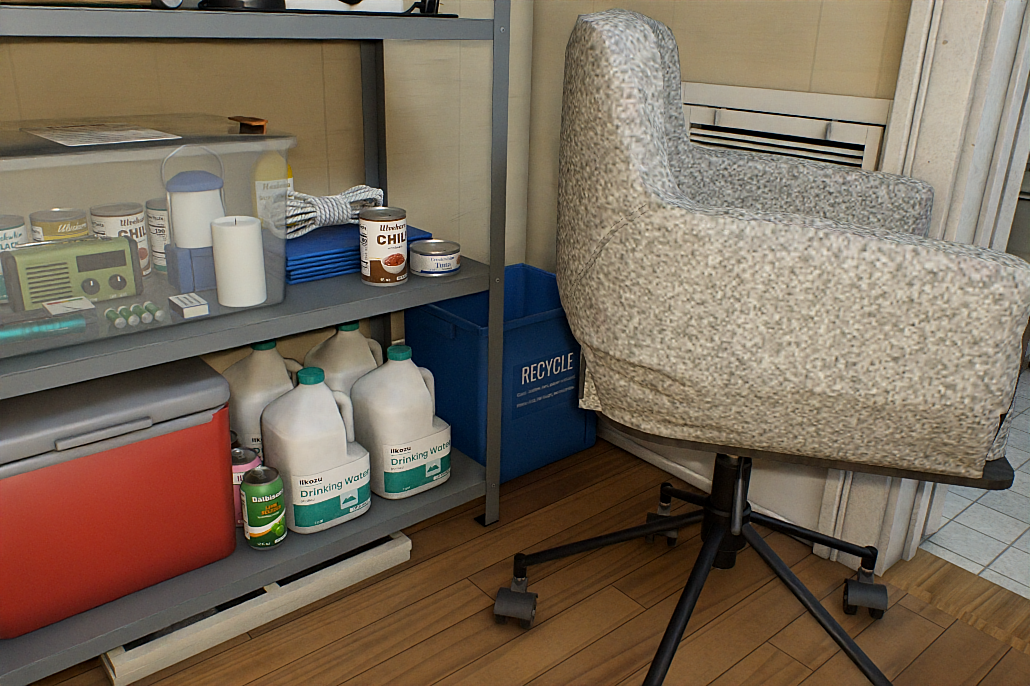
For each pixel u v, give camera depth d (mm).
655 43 856
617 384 936
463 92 1769
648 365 885
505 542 1526
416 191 1764
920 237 809
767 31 1407
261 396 1433
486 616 1335
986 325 775
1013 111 1219
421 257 1361
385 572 1435
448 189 1816
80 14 907
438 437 1474
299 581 1347
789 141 1413
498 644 1276
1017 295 762
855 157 1369
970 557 1519
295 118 1544
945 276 771
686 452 1730
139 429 1140
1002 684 1224
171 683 1185
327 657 1241
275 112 1516
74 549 1132
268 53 1477
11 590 1094
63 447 1067
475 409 1634
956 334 783
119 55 1325
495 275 1405
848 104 1321
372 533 1395
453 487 1512
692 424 915
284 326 1177
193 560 1258
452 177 1814
